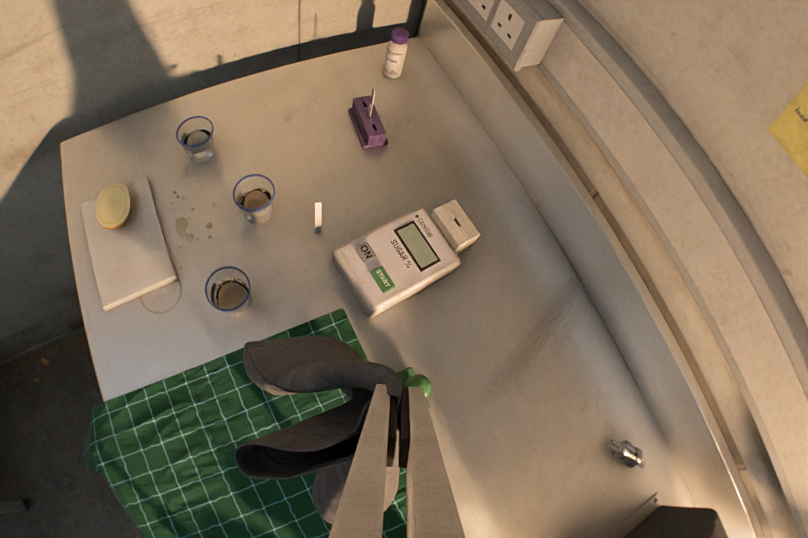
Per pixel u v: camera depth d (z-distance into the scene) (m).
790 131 0.316
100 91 0.619
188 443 0.467
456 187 0.675
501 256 0.641
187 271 0.552
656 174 0.450
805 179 0.317
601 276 0.600
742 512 0.443
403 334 0.571
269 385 0.271
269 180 0.567
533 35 0.483
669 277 0.523
